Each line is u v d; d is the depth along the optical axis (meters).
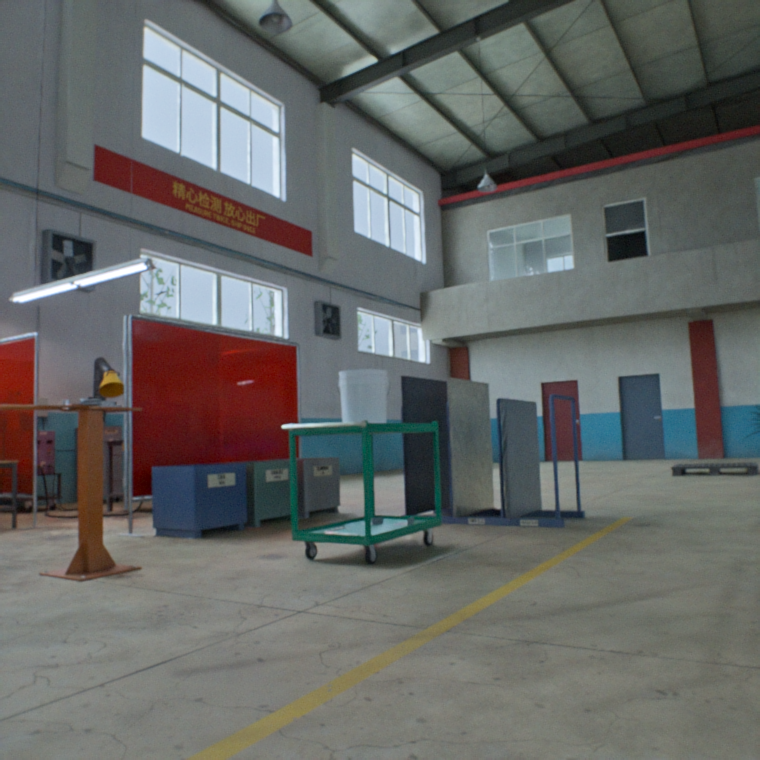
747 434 14.815
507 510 5.118
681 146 15.776
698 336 15.401
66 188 8.955
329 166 14.130
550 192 17.630
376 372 4.008
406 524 4.267
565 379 17.122
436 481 4.410
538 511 5.650
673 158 16.011
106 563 3.818
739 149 15.229
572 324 16.391
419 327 17.871
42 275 8.577
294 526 3.917
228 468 5.352
